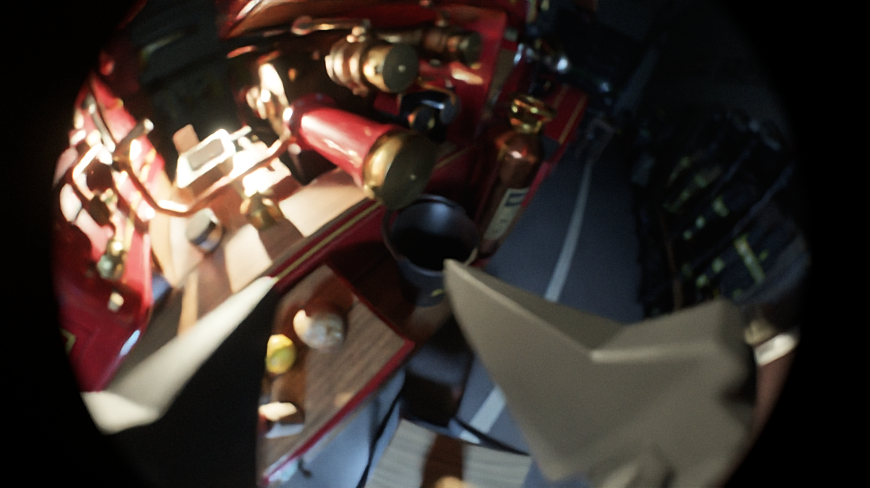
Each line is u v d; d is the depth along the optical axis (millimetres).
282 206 441
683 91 1920
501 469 277
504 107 856
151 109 298
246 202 352
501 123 495
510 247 1603
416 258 767
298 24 150
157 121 360
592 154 3344
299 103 465
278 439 219
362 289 737
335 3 356
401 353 375
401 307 718
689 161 1294
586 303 1372
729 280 540
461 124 654
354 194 489
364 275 749
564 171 2561
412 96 435
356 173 400
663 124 2741
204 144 491
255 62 587
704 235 927
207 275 303
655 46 3354
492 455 299
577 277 1510
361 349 356
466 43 365
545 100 1453
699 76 1255
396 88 328
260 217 365
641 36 3516
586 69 6266
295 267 435
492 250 842
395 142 352
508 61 798
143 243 184
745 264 415
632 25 3450
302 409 267
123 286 101
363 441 748
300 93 487
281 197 457
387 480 250
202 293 279
